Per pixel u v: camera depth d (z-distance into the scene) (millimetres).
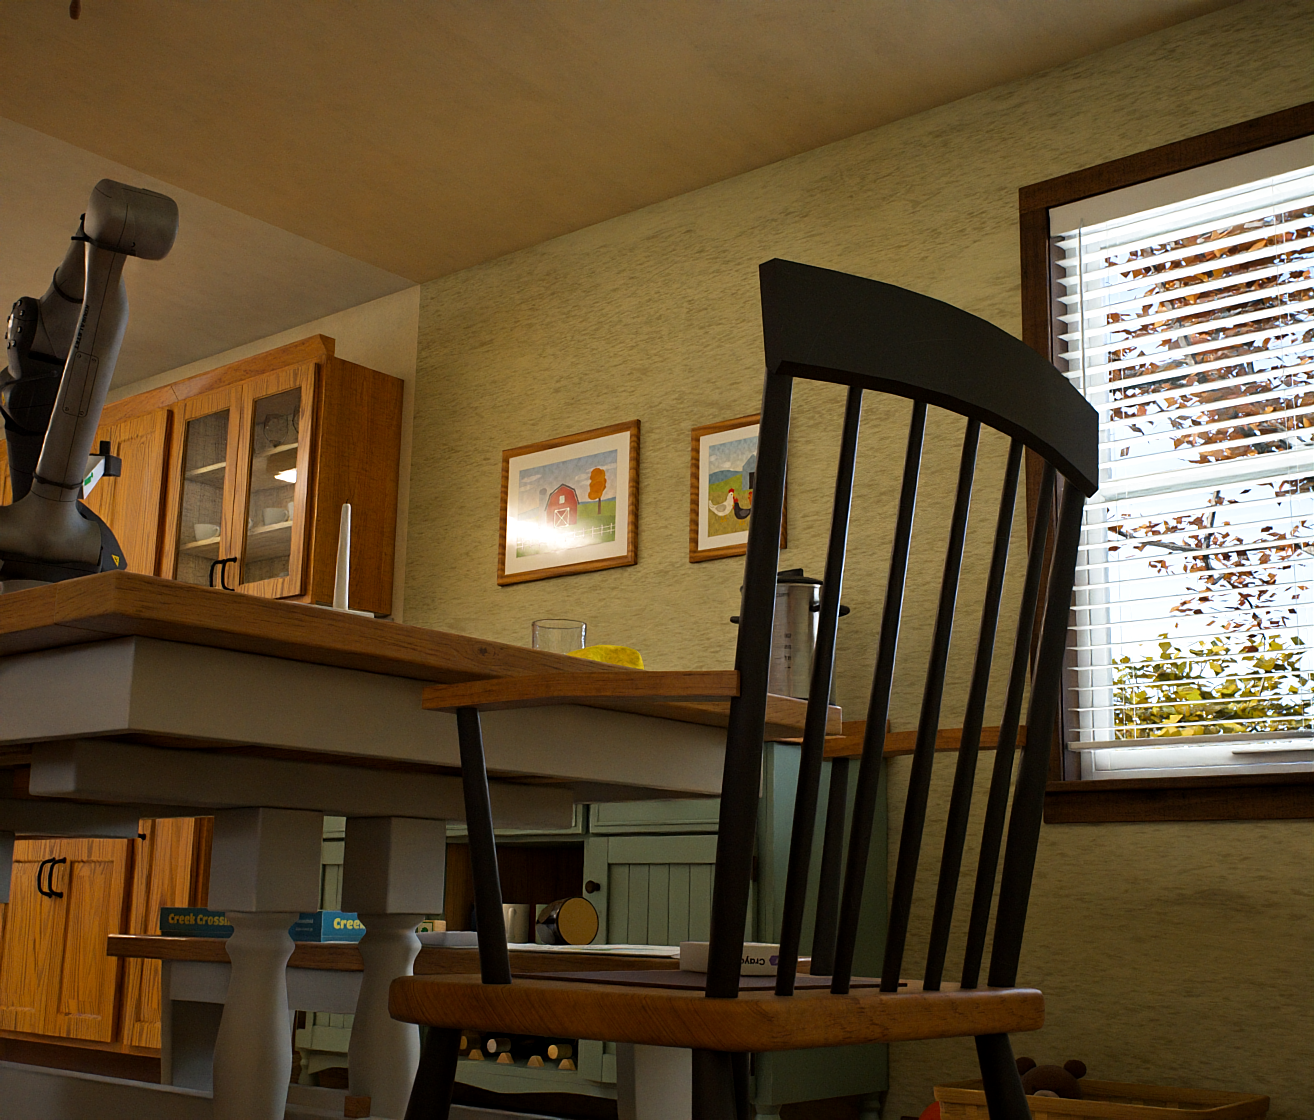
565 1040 3948
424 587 4831
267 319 5416
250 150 4198
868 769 1236
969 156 3814
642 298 4438
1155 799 3251
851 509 3867
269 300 5244
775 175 4197
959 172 3825
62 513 1653
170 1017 2628
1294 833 3076
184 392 5281
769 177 4210
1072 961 3322
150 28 3619
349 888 1756
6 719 1375
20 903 4837
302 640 1306
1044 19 3509
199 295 5213
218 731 1317
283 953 1614
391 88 3863
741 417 4115
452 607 4735
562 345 4614
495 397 4764
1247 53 3400
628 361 4433
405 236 4719
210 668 1318
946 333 1269
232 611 1257
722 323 4232
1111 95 3594
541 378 4649
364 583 4839
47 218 4645
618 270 4517
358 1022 1720
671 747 1758
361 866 1749
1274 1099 3021
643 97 3882
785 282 1163
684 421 4262
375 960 1730
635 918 3503
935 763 3606
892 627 1242
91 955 4545
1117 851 3298
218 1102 1577
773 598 1158
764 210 4202
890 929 1278
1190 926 3176
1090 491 1474
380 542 4905
